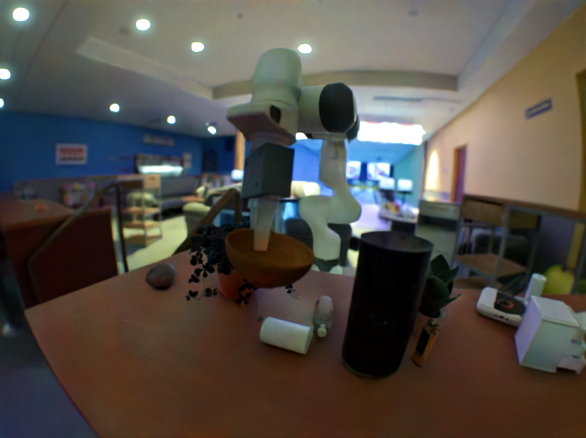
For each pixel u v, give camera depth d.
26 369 0.695
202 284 0.527
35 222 0.917
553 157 1.507
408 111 5.362
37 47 1.507
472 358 0.267
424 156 8.566
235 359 0.297
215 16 2.463
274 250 0.350
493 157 3.032
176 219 4.583
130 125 7.425
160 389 0.215
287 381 0.263
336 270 0.907
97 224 1.400
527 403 0.144
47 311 0.278
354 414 0.206
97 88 3.601
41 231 0.964
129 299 0.405
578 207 1.137
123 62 2.964
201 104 5.828
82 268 1.275
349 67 4.051
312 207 0.865
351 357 0.283
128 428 0.145
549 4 0.722
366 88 4.313
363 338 0.267
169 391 0.215
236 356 0.304
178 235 3.405
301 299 0.495
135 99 4.785
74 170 5.553
